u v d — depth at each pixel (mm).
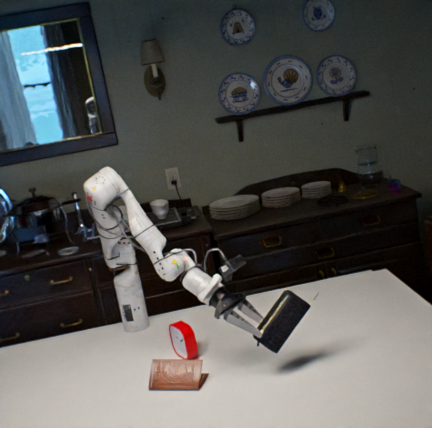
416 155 4250
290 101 4001
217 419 1954
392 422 1802
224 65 3947
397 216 3802
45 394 2268
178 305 3660
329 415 1881
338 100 3995
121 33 3820
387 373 2040
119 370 2345
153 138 3969
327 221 3742
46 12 3703
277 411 1942
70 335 2711
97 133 3888
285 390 2043
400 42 4085
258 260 3725
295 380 2089
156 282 3611
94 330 2719
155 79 3738
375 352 2173
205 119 3995
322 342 2297
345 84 4048
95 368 2390
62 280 3528
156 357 2394
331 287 2733
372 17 4027
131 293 2592
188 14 3856
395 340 2227
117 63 3850
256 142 4072
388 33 4062
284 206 3959
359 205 3735
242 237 3683
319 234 3750
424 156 4260
